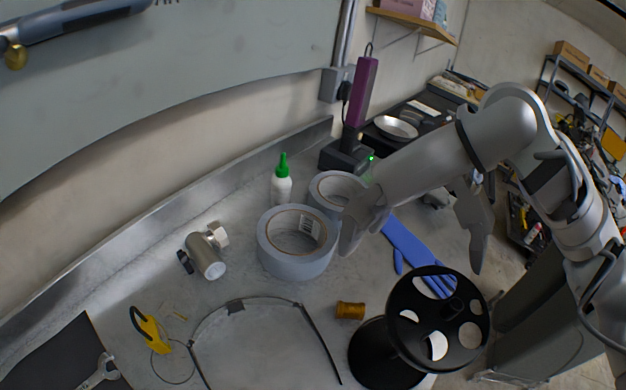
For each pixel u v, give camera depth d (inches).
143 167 11.35
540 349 20.45
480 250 6.93
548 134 4.24
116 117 7.70
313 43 16.50
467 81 90.26
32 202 5.40
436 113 40.99
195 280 11.93
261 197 17.95
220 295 11.62
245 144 18.14
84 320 7.40
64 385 4.13
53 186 6.42
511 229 58.66
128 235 10.86
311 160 22.61
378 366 9.66
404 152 7.00
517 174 5.29
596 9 30.52
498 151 5.28
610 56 43.97
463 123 5.86
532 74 82.78
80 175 7.79
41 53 3.28
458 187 6.97
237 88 14.77
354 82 16.98
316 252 12.78
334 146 20.99
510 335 29.86
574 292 5.07
